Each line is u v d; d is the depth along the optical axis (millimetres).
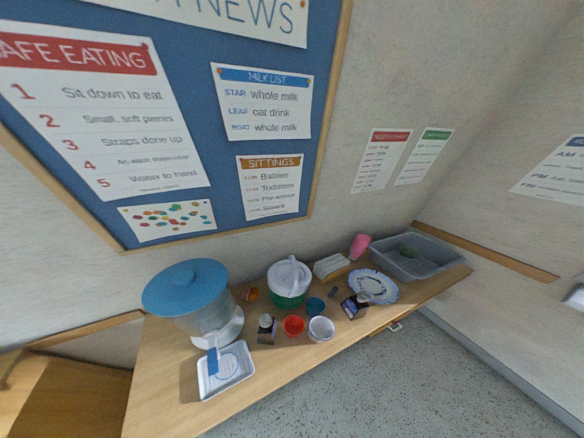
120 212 381
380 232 1091
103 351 720
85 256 428
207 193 438
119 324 627
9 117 243
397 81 460
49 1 202
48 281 431
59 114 258
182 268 439
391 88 466
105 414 703
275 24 288
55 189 308
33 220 339
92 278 476
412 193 919
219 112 338
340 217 786
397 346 1129
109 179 333
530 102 669
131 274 520
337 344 576
